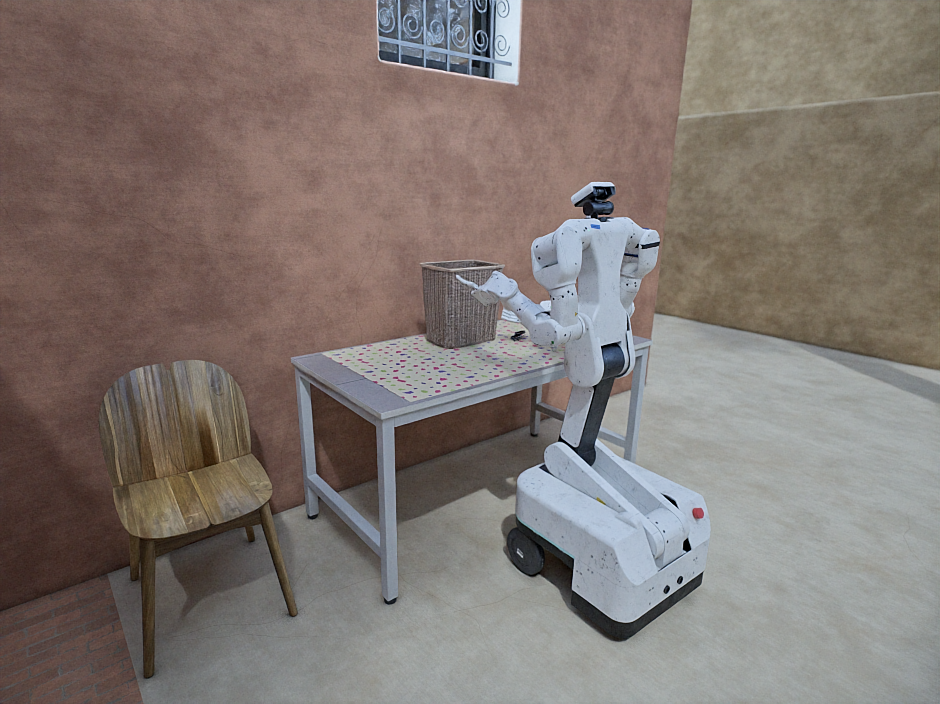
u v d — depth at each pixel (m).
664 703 1.646
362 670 1.739
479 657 1.792
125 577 2.132
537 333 1.834
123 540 2.159
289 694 1.656
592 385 1.925
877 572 2.226
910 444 3.350
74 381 1.932
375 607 1.995
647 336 4.145
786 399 4.031
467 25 4.719
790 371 4.651
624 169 3.511
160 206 1.966
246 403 2.333
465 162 2.736
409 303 2.729
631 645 1.849
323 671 1.734
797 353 5.163
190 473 2.029
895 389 4.269
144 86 1.856
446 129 2.623
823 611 2.015
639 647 1.842
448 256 2.809
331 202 2.355
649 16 3.314
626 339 1.999
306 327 2.420
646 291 3.994
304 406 2.346
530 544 2.109
